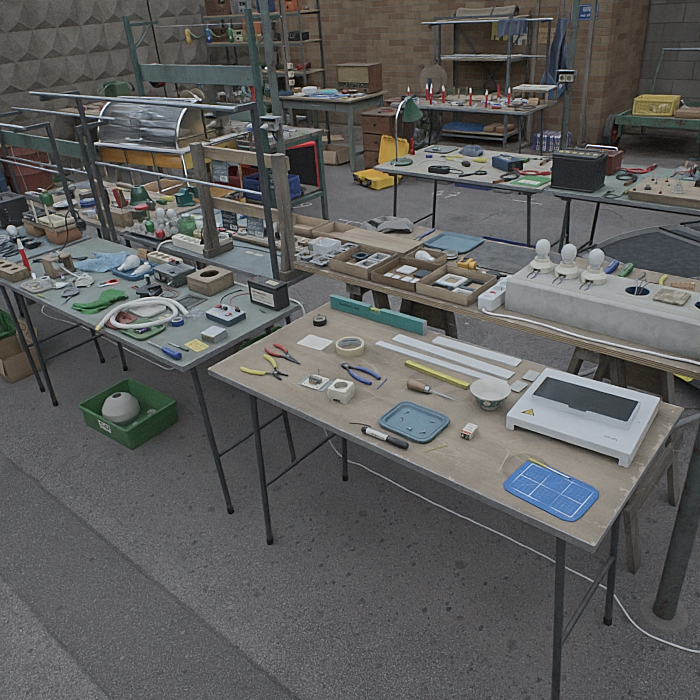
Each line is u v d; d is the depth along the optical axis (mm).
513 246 2504
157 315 2419
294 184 5231
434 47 7622
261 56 9698
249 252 2944
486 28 7619
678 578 1897
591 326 1878
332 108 6907
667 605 1959
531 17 7236
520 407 1627
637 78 7776
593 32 6687
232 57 9311
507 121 7446
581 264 2316
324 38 9194
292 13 7566
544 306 1953
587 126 7338
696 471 1708
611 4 6667
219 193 4860
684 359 1699
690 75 7464
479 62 7823
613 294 1860
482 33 7676
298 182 5252
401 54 8499
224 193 4850
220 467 2426
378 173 6753
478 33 7707
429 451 1561
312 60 9500
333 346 2054
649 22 7508
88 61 7763
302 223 3236
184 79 5193
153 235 3157
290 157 6240
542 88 5740
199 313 2409
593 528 1311
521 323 1955
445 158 4293
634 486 1417
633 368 2346
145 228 3257
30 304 4471
